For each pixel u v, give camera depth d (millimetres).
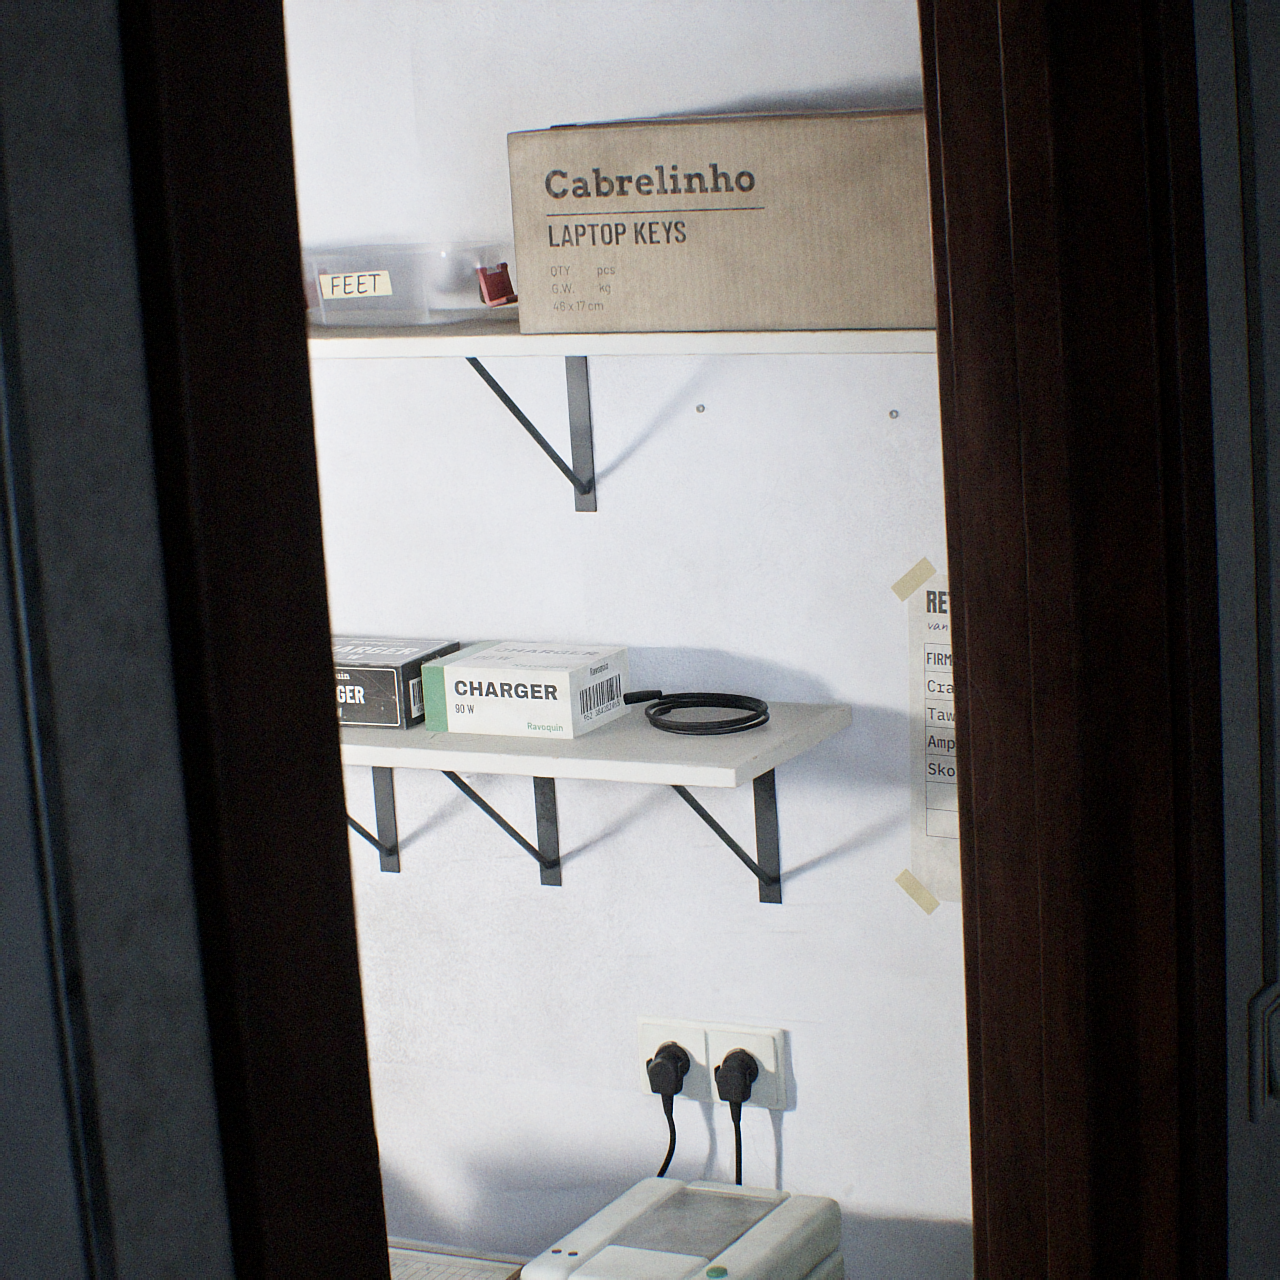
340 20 2921
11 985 863
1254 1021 1941
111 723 916
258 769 960
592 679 2780
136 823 928
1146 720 1776
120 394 913
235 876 951
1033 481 1767
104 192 902
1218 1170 1858
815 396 2771
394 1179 3168
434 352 2665
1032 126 1723
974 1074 1881
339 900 1002
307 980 987
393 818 3072
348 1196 1012
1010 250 1757
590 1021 3016
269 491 959
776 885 2886
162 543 935
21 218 869
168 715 940
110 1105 920
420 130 2905
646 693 2804
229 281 936
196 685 938
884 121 2440
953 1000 2827
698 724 2715
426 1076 3122
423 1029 3111
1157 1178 1830
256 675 957
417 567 3004
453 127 2887
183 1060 952
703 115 2716
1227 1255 1886
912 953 2837
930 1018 2842
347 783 3094
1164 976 1802
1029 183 1731
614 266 2573
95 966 912
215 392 932
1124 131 1711
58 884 875
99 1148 895
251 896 958
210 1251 967
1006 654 1809
